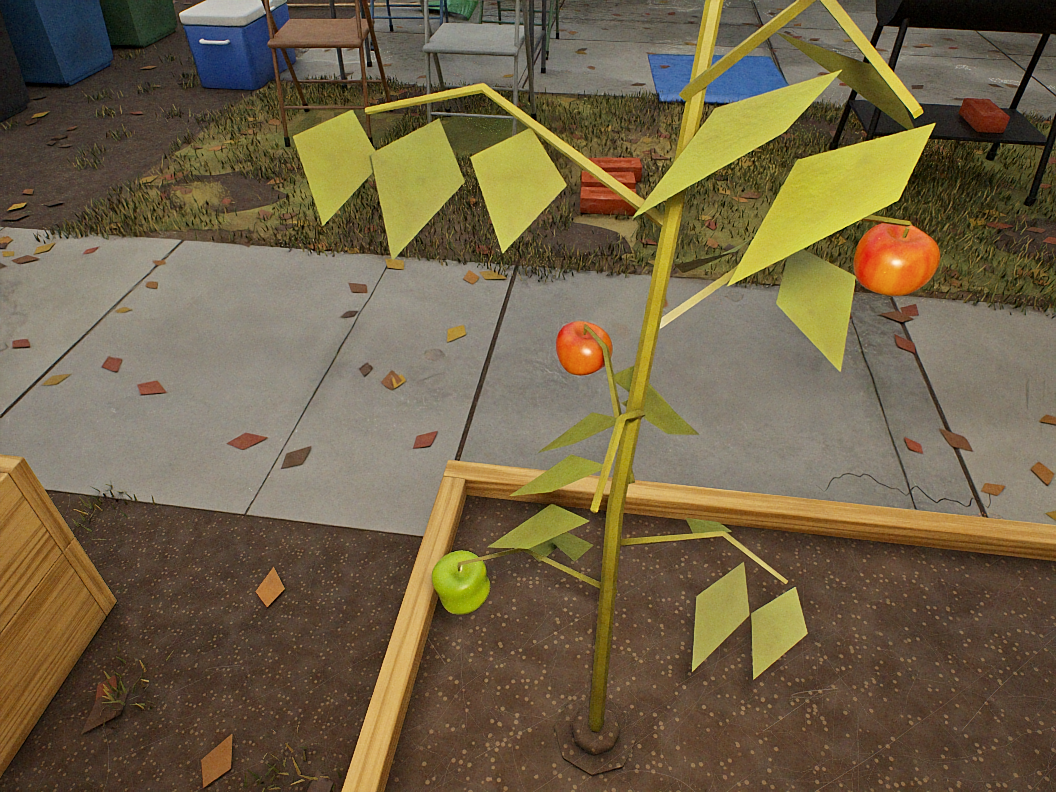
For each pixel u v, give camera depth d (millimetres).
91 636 1392
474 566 654
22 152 3245
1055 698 913
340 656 1375
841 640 977
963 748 866
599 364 664
